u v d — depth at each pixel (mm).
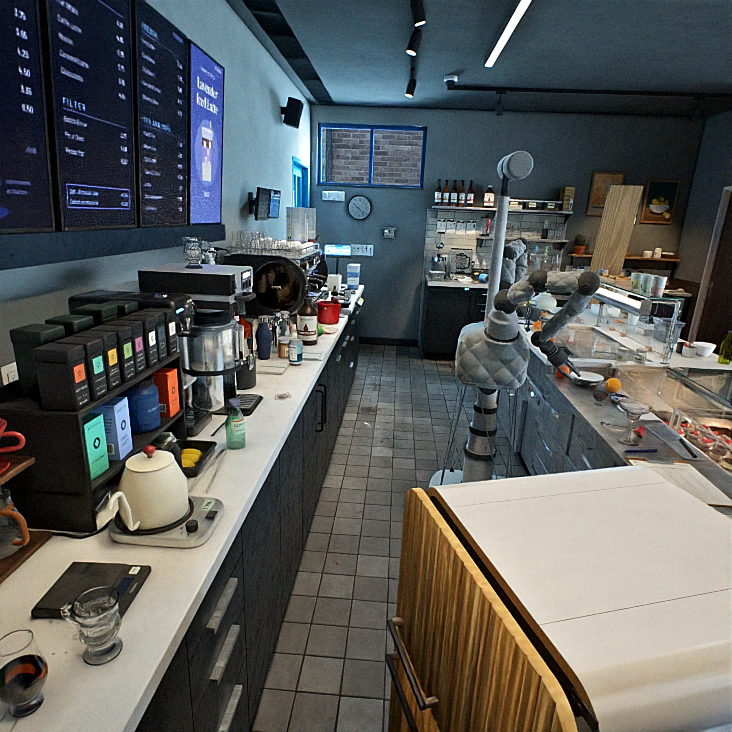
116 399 1214
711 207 5427
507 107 5537
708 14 2925
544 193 5955
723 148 5281
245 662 1449
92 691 745
